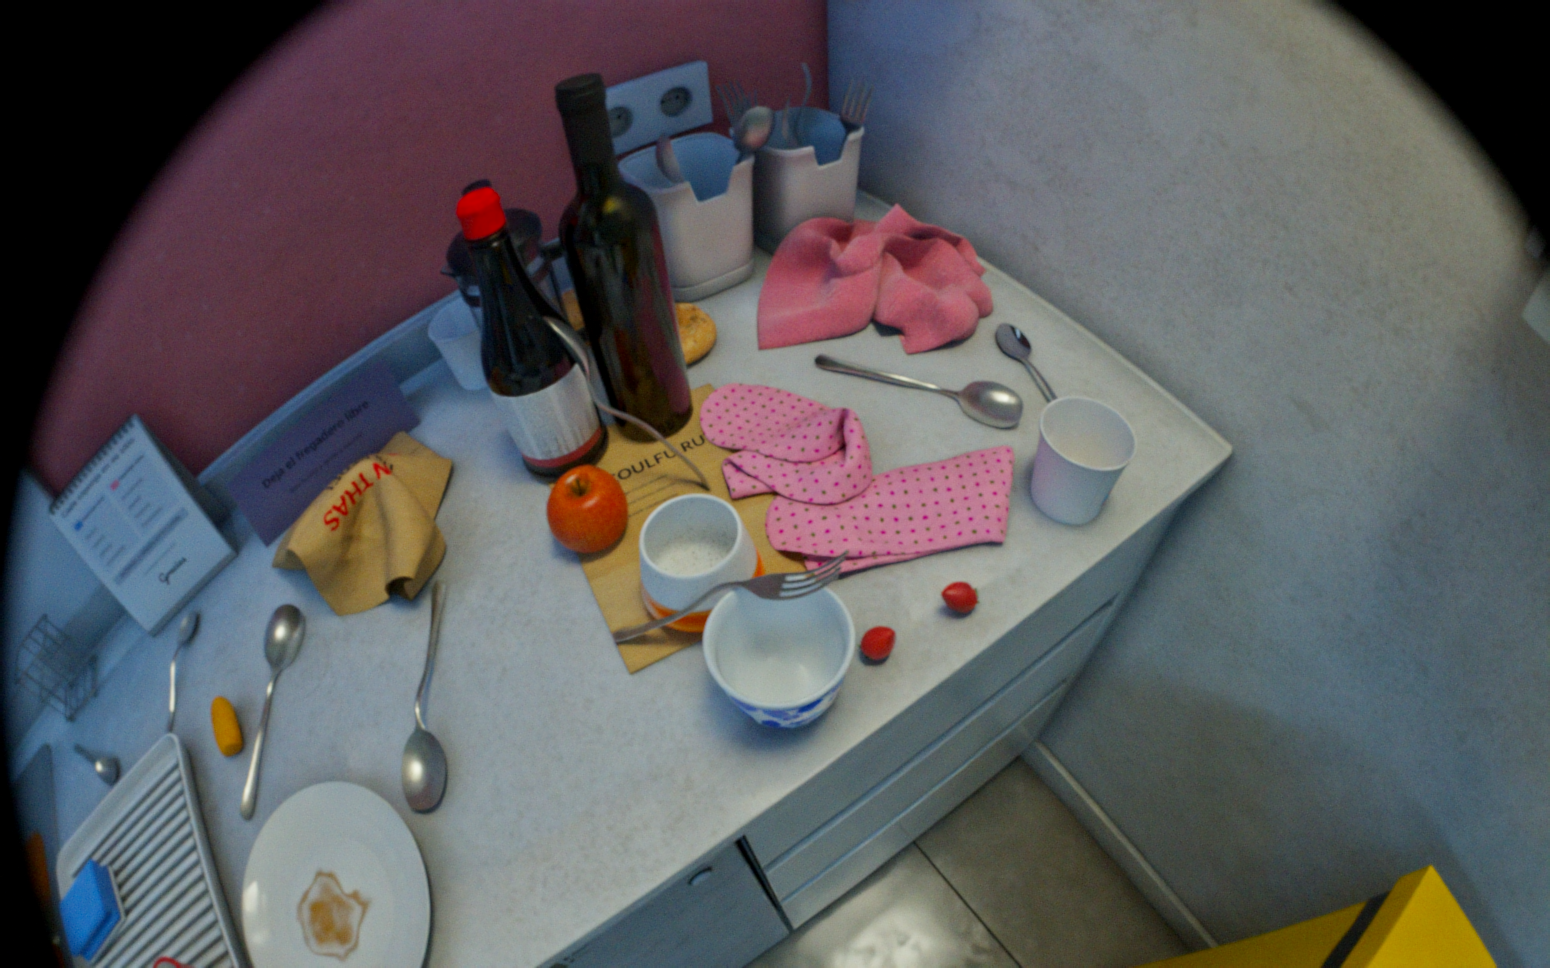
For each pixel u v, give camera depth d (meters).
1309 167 0.365
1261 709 0.777
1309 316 0.457
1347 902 0.776
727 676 0.487
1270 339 0.506
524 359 0.480
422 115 0.468
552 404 0.523
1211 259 0.505
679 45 0.569
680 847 0.467
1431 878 0.473
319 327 0.567
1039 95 0.519
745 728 0.504
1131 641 0.939
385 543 0.536
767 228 0.718
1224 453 0.618
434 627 0.536
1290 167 0.379
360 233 0.524
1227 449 0.620
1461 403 0.372
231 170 0.366
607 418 0.637
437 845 0.464
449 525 0.588
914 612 0.542
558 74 0.523
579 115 0.352
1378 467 0.479
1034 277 0.698
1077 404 0.544
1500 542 0.395
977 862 1.322
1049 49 0.469
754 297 0.714
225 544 0.568
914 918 1.278
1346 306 0.420
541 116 0.554
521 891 0.452
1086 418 0.554
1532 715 0.421
